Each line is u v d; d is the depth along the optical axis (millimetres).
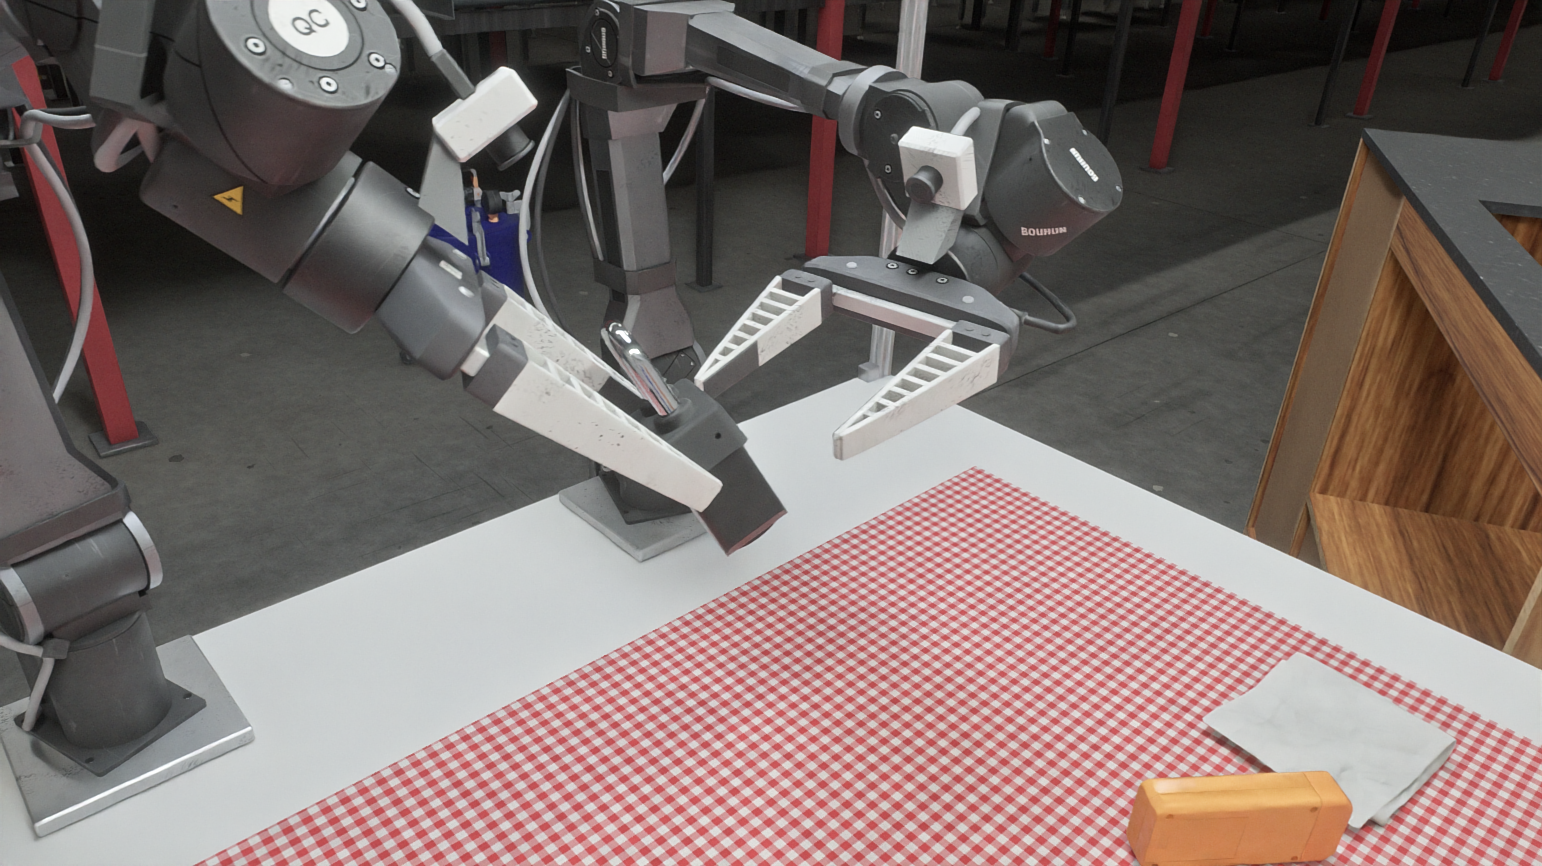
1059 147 568
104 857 646
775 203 4447
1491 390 1044
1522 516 1600
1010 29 8124
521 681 795
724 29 722
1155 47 8679
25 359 624
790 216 4295
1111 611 894
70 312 2357
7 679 1820
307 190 369
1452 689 824
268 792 695
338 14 334
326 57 325
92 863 642
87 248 656
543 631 846
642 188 868
